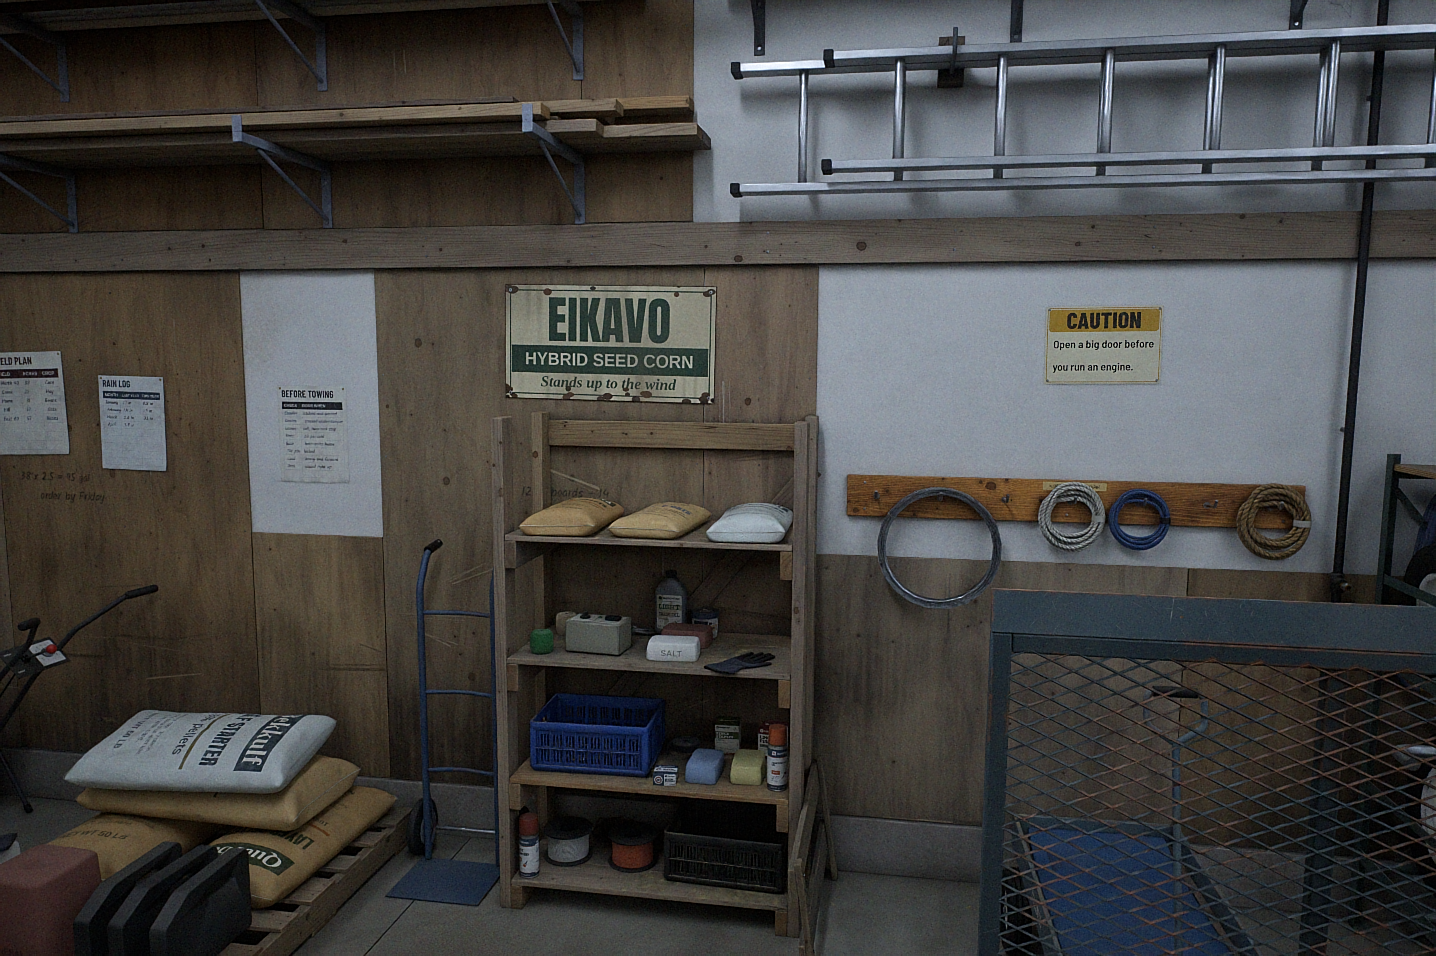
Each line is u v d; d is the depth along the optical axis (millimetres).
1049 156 2997
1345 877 3299
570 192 3493
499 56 3480
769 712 3586
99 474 3940
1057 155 2993
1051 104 3204
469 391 3640
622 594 3630
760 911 3324
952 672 3458
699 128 3181
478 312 3600
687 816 3565
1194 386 3228
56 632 4058
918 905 3368
